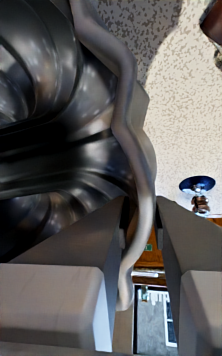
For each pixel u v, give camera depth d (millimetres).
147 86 221
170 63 197
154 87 221
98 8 165
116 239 61
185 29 172
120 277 81
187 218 63
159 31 175
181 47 184
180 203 472
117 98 58
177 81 213
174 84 216
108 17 170
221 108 237
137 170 62
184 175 367
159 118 258
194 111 244
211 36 153
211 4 157
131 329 1973
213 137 278
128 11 165
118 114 59
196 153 311
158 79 213
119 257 68
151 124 268
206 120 254
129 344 1910
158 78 212
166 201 84
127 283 81
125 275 80
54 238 54
